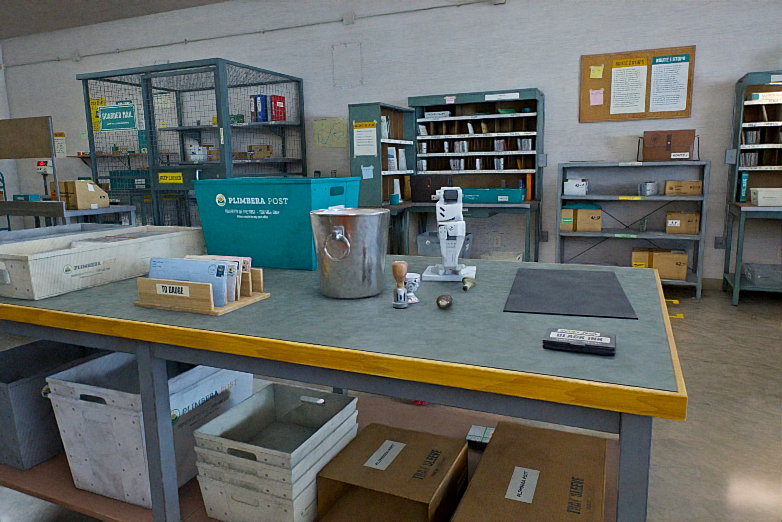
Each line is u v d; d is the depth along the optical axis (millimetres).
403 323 1136
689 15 4517
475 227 5530
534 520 1156
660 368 865
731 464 2027
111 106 5468
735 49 4429
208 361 1182
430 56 5437
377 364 955
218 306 1258
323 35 5865
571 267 1708
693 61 4540
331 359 992
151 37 6803
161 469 1284
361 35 5692
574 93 4962
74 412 1453
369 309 1252
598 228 4727
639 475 845
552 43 4969
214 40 6435
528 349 964
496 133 5058
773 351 3207
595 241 5092
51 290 1434
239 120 6114
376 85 5714
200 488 1381
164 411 1283
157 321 1185
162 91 6869
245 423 1527
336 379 1055
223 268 1259
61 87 7572
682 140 4439
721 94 4515
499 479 1309
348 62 5799
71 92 7510
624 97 4791
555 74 5001
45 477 1593
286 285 1523
